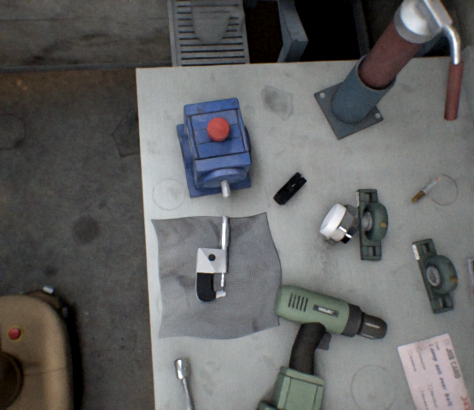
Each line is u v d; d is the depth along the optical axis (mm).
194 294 868
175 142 935
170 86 962
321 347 829
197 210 907
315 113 981
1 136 1814
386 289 909
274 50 1484
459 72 659
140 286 1735
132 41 1751
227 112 824
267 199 927
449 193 970
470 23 1030
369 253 922
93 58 1838
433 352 888
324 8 1539
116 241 1765
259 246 901
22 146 1813
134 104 1900
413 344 888
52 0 1487
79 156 1827
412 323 898
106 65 1890
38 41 1693
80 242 1750
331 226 859
